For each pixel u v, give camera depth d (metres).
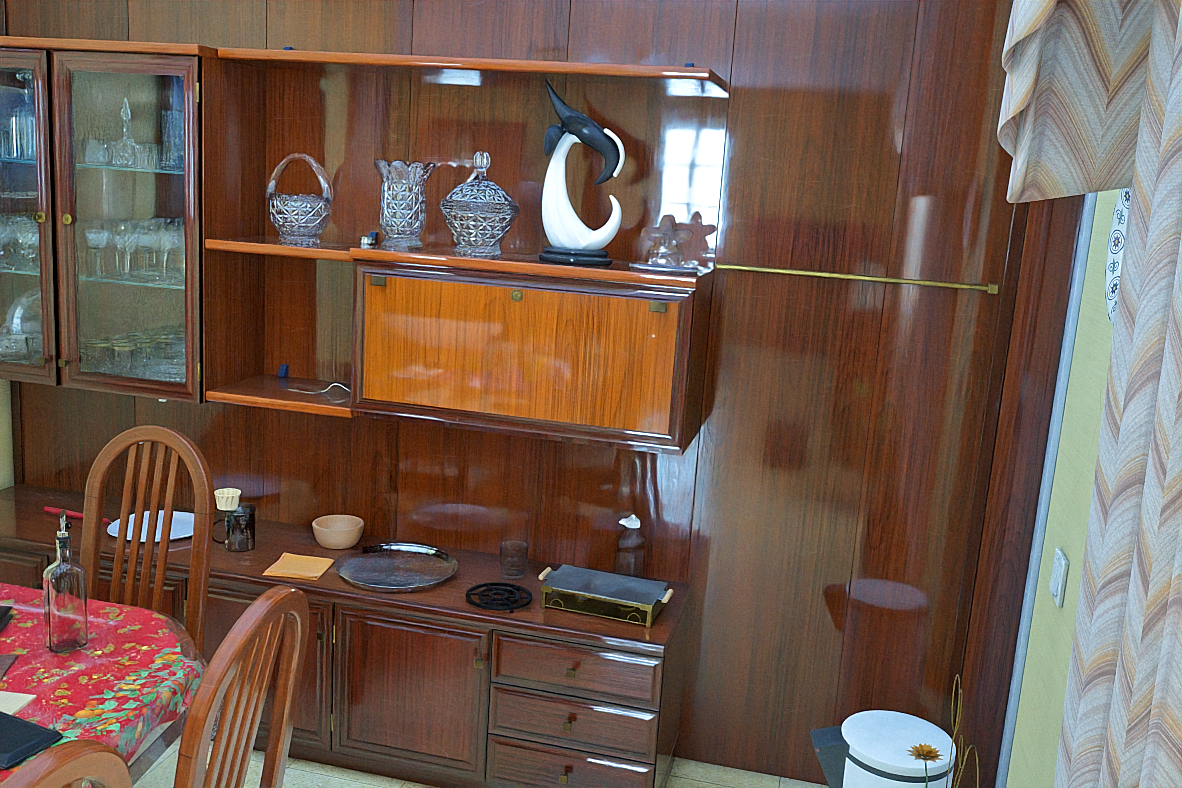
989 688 2.911
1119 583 1.153
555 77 2.794
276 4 3.075
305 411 2.925
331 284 3.185
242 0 3.098
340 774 2.979
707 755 3.157
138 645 1.992
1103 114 1.344
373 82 3.046
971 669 2.914
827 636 3.007
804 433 2.924
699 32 2.809
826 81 2.755
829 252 2.826
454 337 2.762
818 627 3.009
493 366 2.750
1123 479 1.142
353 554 3.092
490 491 3.178
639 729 2.721
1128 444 1.135
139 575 3.000
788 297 2.872
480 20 2.942
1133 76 1.328
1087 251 2.620
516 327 2.717
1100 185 1.364
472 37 2.955
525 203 3.001
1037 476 2.786
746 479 2.985
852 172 2.778
